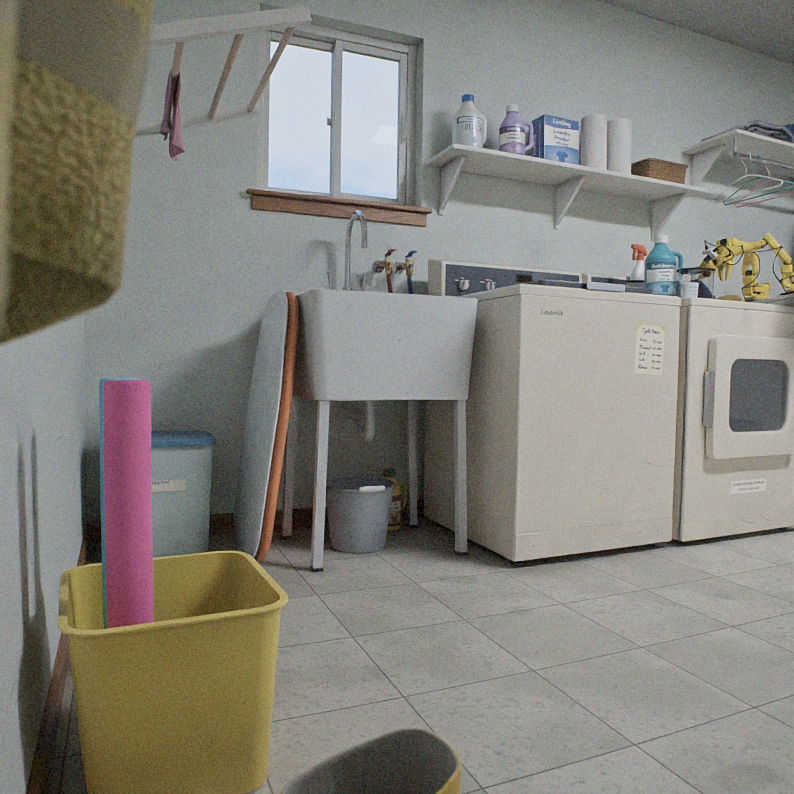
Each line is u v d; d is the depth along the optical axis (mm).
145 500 902
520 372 2035
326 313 1962
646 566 2107
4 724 703
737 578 1979
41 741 944
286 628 1578
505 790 966
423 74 2698
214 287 2420
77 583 1068
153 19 2284
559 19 2945
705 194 3343
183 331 2386
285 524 2399
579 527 2156
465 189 2801
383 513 2252
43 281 214
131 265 2305
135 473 887
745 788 959
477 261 2841
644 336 2221
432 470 2606
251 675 925
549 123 2761
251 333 2482
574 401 2121
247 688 925
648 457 2257
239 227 2444
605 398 2170
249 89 2429
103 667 831
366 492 2192
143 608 901
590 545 2176
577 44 2989
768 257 3551
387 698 1246
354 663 1395
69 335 1649
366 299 2006
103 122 188
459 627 1600
